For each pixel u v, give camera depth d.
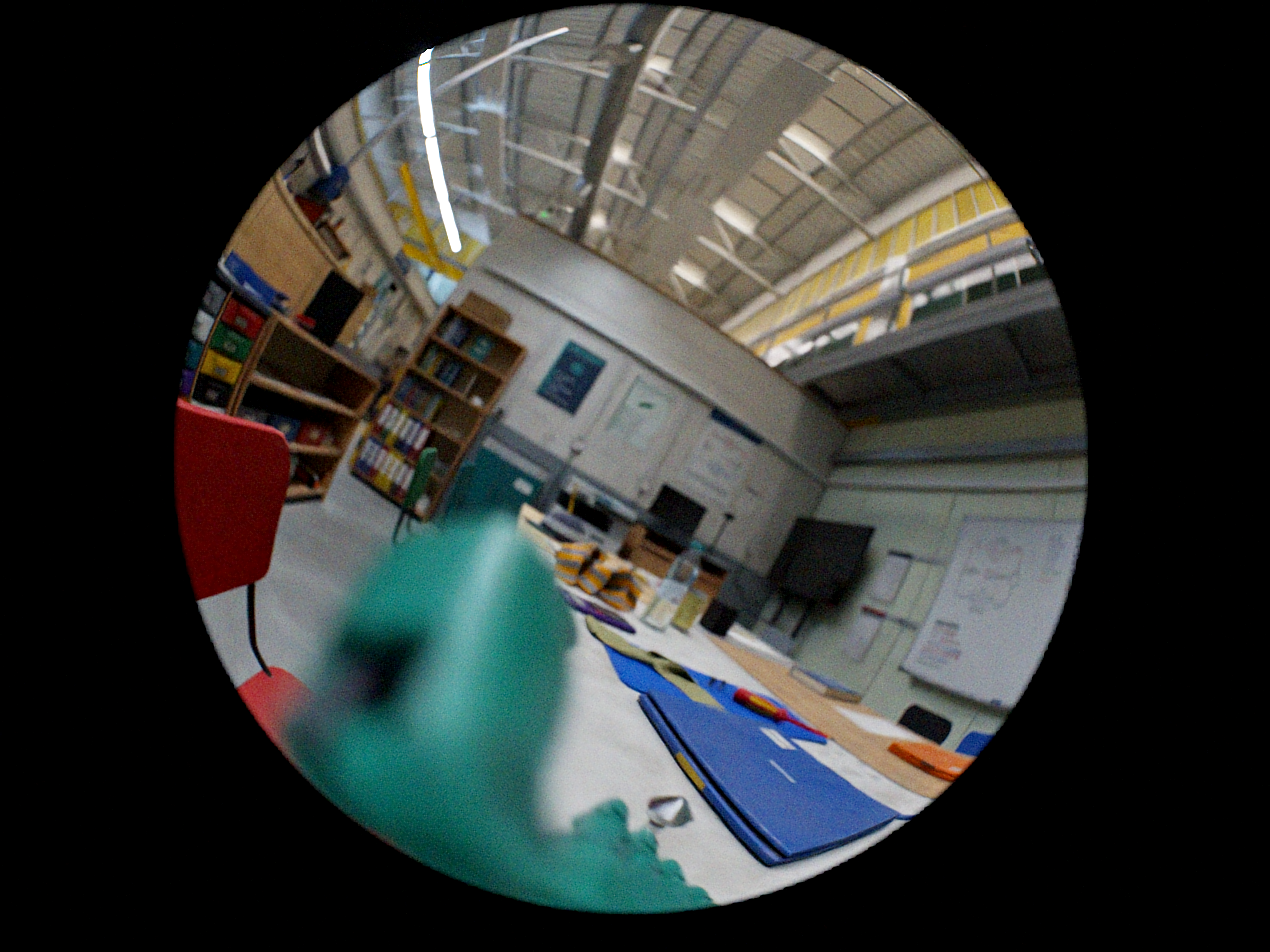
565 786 0.222
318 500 2.301
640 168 9.310
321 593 1.400
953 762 0.415
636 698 0.467
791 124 3.563
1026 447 2.003
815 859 0.159
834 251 8.168
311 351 1.964
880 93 3.425
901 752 0.548
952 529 2.622
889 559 3.140
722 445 4.403
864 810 0.240
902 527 3.206
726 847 0.191
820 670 3.144
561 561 0.970
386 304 7.398
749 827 0.213
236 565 0.301
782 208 8.650
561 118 8.633
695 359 4.377
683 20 3.714
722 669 0.865
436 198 15.093
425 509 3.688
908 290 2.544
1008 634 1.546
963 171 3.516
